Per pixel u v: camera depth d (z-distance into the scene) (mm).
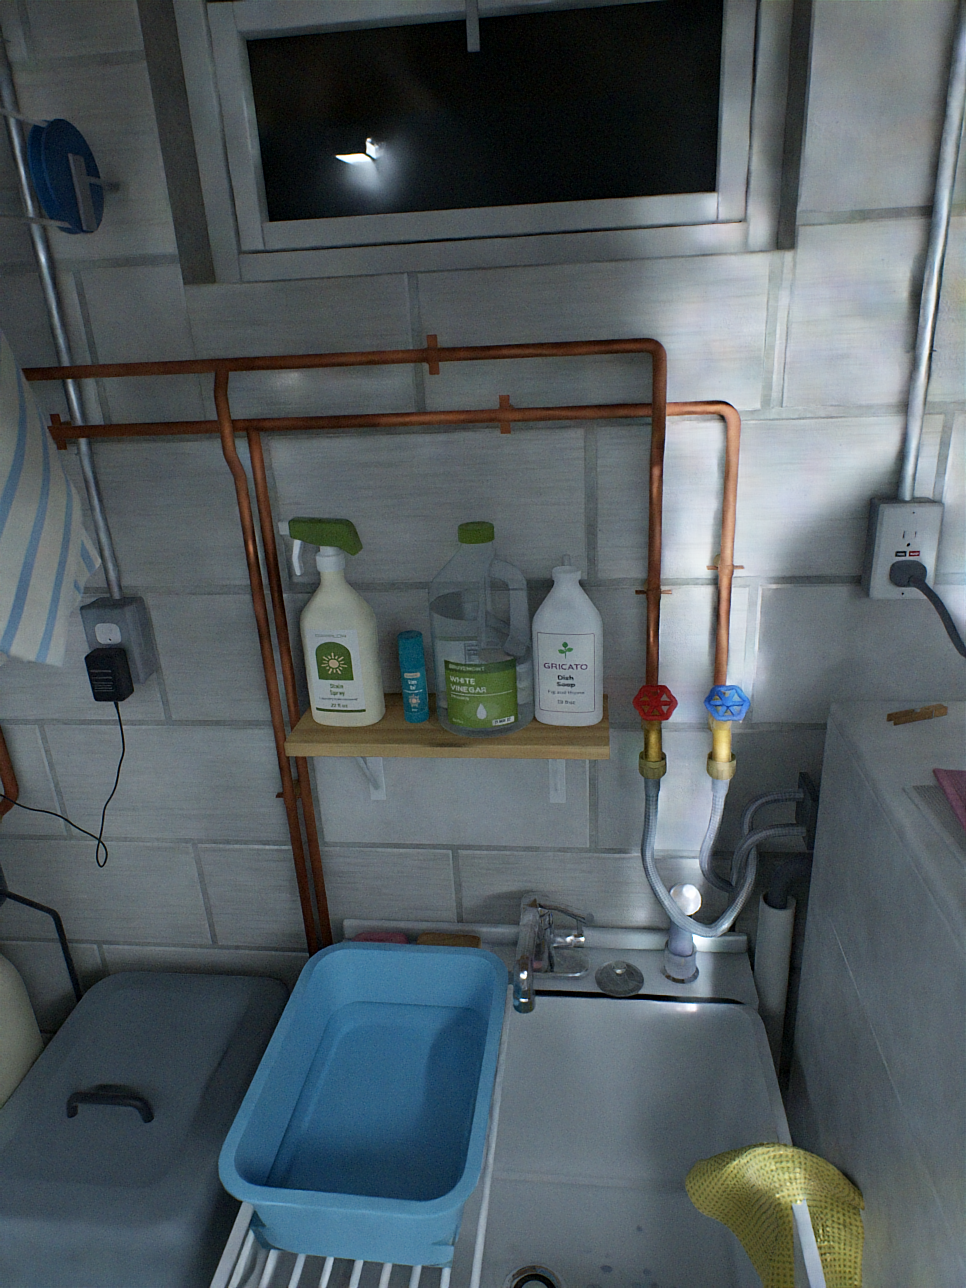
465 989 1110
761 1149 957
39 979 1484
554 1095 1254
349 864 1319
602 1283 1163
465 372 1031
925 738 943
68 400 1078
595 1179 1296
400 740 1067
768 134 991
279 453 1094
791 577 1082
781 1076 1378
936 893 721
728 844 1231
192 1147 1026
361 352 997
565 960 1247
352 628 1054
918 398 959
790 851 1224
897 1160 814
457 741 1057
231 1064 1137
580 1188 1288
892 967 828
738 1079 1188
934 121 886
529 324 1003
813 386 993
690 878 1259
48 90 969
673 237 1042
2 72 950
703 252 1044
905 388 983
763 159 1001
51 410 1106
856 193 918
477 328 1011
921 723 975
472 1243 1221
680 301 976
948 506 1025
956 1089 683
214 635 1200
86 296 1048
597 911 1299
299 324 1032
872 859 886
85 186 911
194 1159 1012
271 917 1375
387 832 1289
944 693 1111
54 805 1341
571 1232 1228
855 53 873
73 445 1122
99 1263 972
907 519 987
